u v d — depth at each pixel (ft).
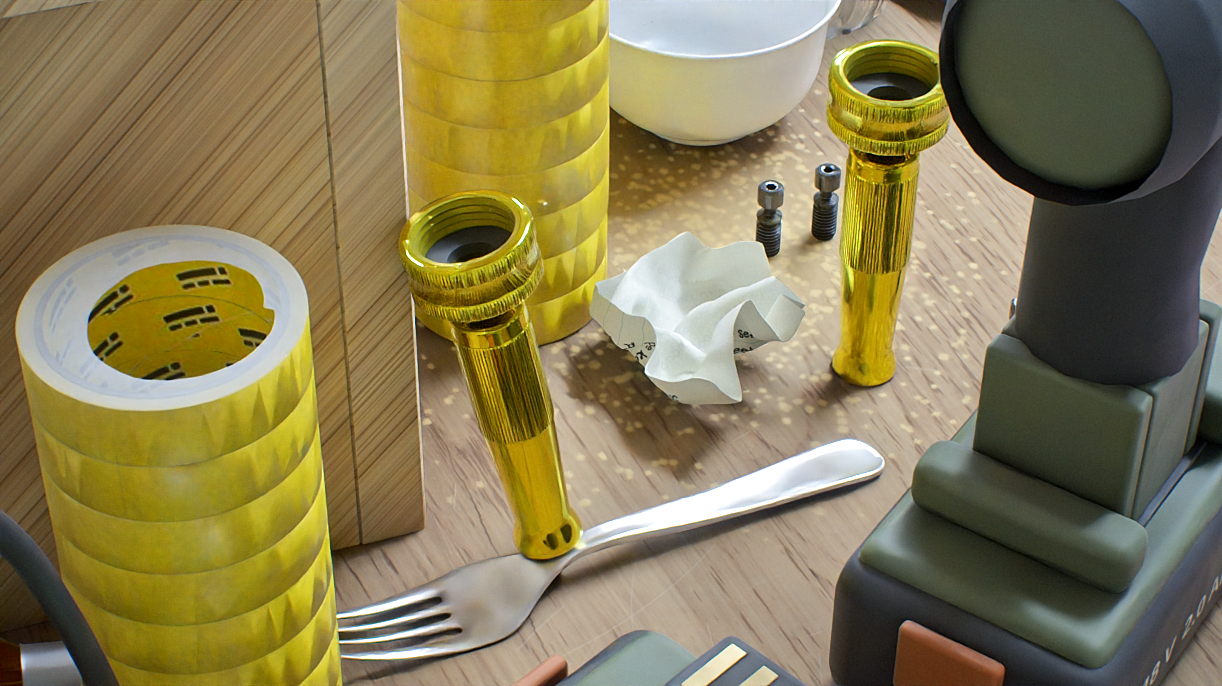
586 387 2.467
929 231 2.655
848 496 2.357
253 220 2.034
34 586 1.716
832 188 2.593
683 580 2.274
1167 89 1.680
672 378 2.465
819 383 2.475
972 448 2.103
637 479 2.371
